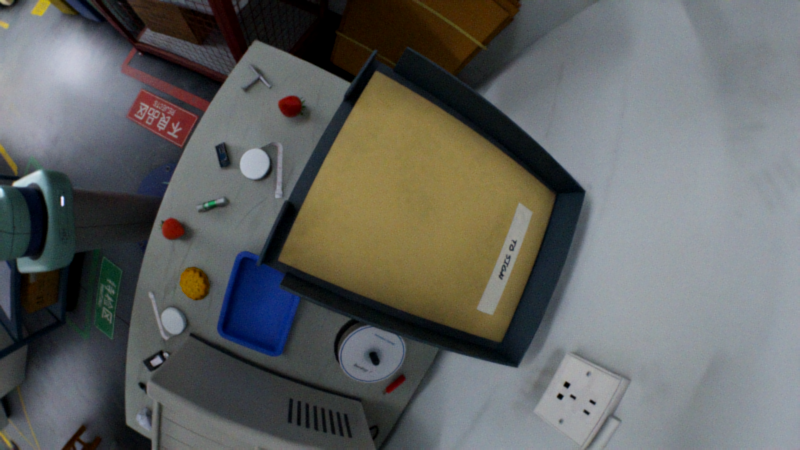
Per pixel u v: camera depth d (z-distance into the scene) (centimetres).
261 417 27.8
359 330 41.6
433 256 29.6
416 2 67.7
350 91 24.9
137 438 81.7
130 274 87.4
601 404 17.3
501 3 57.3
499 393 33.6
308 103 40.9
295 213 25.7
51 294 54.0
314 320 43.0
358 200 27.0
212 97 96.2
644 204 24.7
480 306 31.8
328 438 30.1
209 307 37.7
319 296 23.2
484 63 95.9
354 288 27.3
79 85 65.8
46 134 58.9
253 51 37.3
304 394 38.3
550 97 53.7
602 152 34.5
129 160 84.8
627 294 23.1
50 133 60.4
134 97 82.1
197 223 36.7
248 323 39.4
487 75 101.7
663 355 15.5
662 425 11.4
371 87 26.7
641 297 21.1
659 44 23.7
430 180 29.0
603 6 39.8
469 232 30.7
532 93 62.3
